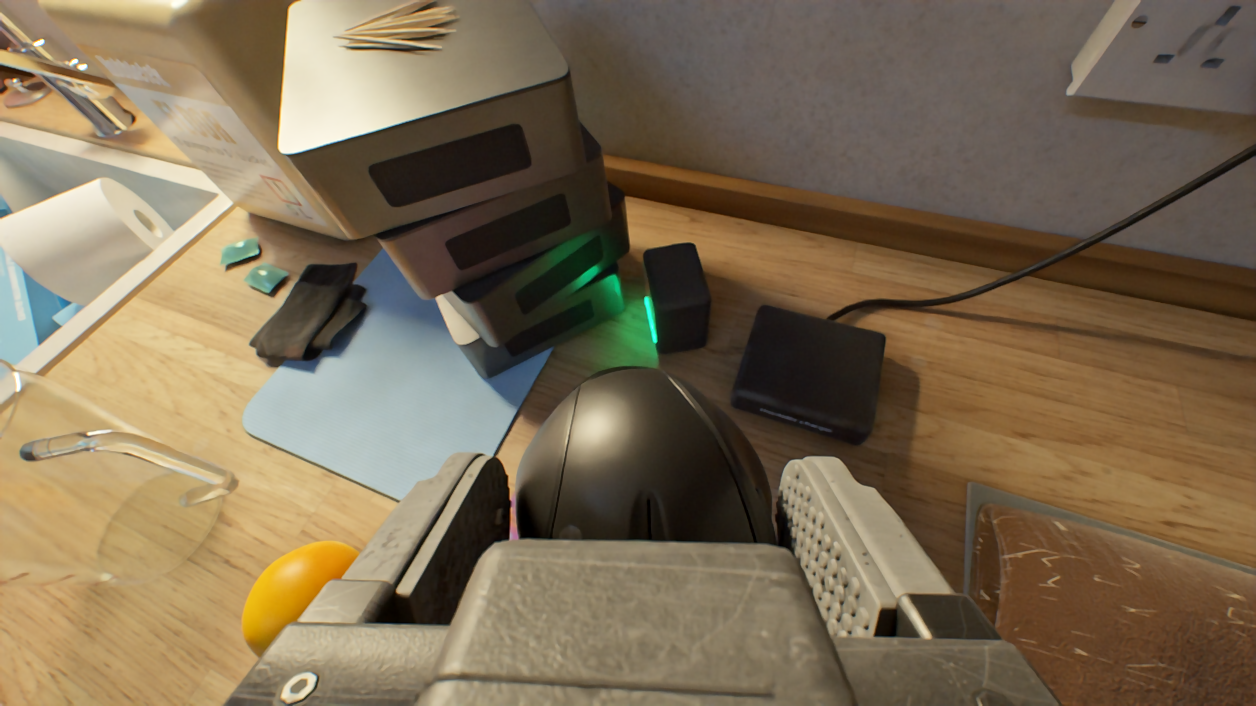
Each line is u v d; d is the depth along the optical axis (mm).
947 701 53
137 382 438
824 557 93
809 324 373
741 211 481
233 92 368
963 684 54
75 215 501
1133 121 322
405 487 359
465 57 249
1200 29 252
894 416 359
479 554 107
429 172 245
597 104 467
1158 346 371
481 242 293
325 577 277
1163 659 235
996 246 409
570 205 303
